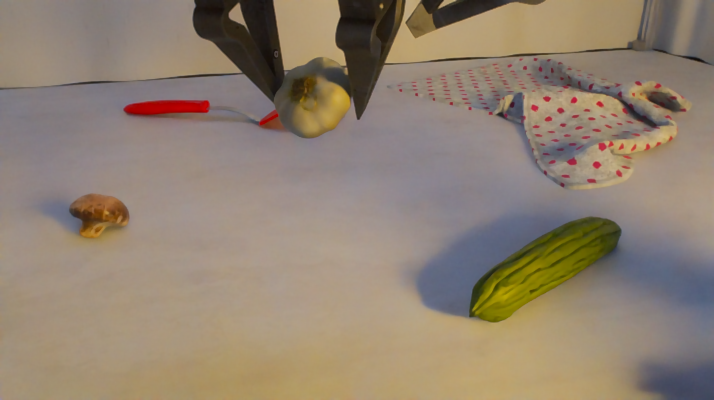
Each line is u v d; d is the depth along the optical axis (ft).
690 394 1.190
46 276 1.567
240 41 1.143
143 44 3.397
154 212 1.910
